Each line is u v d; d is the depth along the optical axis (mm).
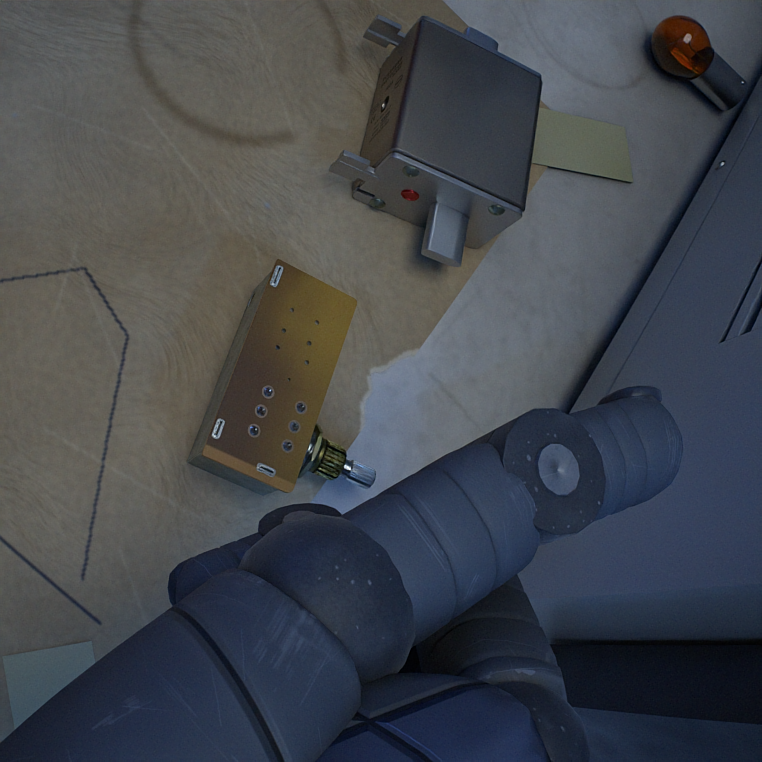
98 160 243
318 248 266
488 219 269
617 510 130
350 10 290
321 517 107
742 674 157
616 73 338
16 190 232
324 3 286
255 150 264
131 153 248
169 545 229
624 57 342
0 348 221
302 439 223
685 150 345
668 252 301
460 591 109
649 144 336
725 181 303
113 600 220
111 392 231
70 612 215
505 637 113
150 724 82
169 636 91
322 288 234
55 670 210
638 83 342
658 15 358
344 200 273
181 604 98
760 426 182
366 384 262
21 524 215
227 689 86
